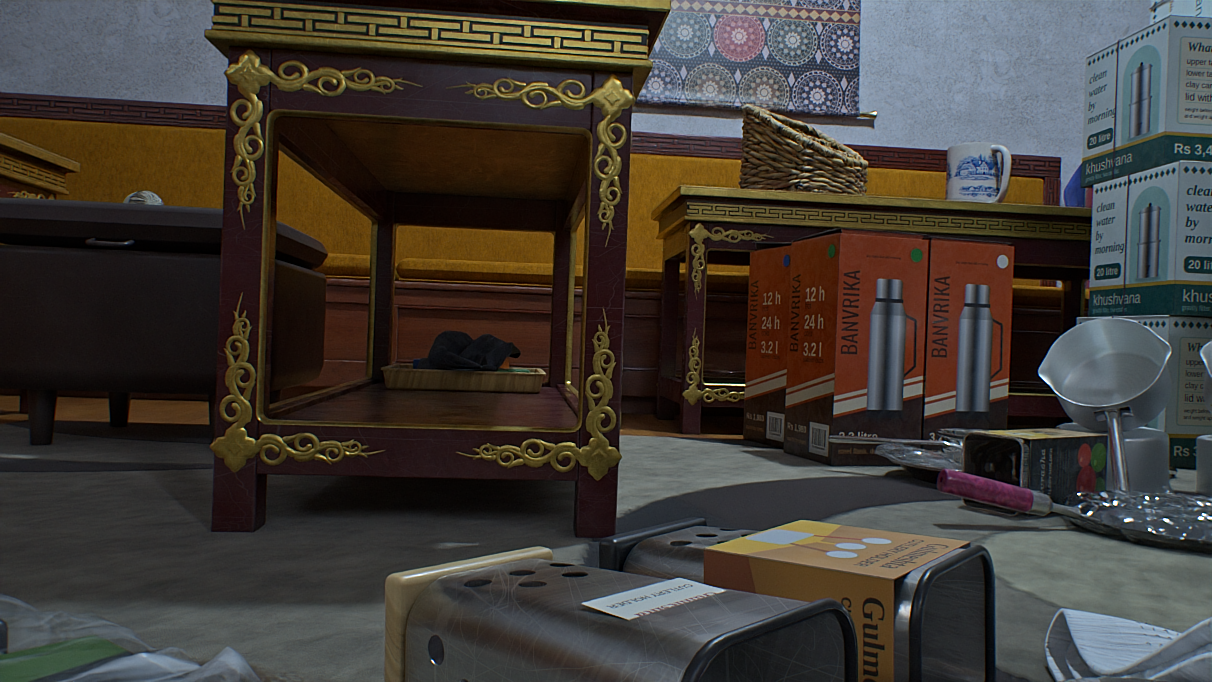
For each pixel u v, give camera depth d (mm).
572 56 952
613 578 463
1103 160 2029
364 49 934
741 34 3503
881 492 1359
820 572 474
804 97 3526
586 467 976
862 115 3540
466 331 2630
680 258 2556
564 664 374
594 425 975
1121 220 1952
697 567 537
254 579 768
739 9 3504
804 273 1756
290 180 3253
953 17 3615
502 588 446
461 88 960
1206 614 772
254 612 680
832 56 3541
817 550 516
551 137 1315
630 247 3378
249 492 941
